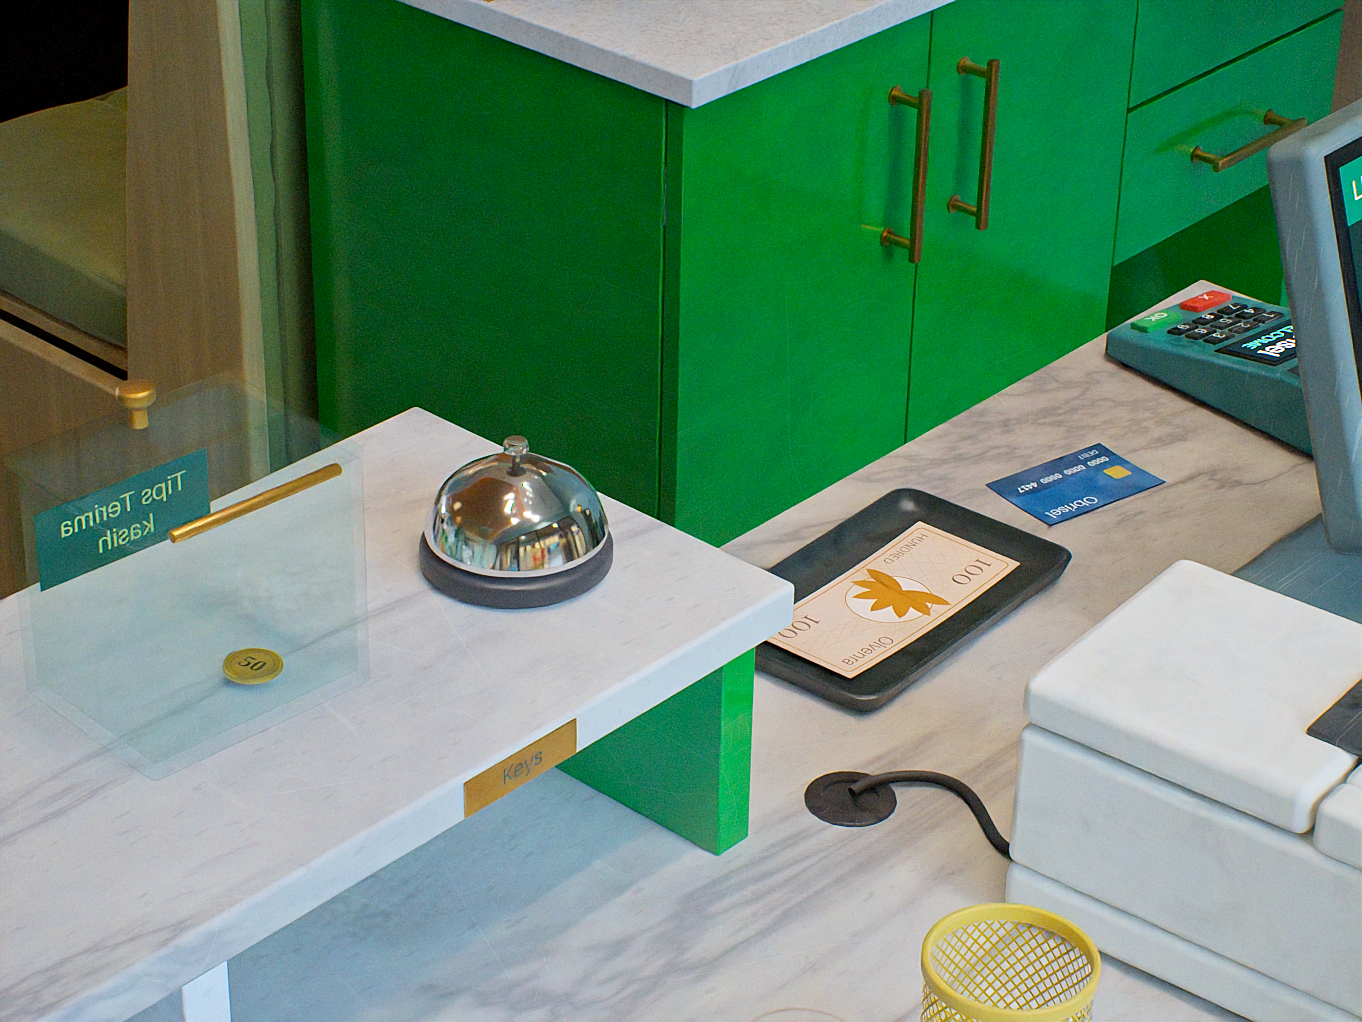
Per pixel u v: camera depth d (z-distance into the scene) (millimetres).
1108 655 1328
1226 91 2978
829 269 2578
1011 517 1686
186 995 1161
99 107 3281
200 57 2633
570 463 2600
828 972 1340
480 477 1331
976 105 2659
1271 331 1807
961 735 1501
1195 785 1275
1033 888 1356
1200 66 2924
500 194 2535
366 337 2727
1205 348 1795
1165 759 1280
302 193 2752
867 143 2556
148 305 2822
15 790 1204
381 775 1218
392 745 1236
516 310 2575
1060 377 1831
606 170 2439
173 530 1164
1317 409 1424
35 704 1257
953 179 2672
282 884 1158
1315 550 1527
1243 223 3260
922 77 2583
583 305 2516
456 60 2512
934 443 1757
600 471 2577
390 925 1362
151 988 1121
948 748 1491
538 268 2537
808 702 1523
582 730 1268
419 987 1325
